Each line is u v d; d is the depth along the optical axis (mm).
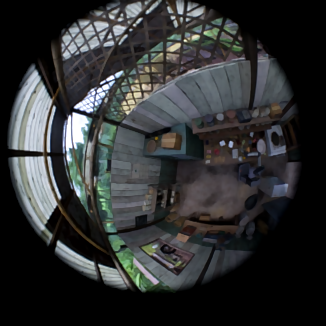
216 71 268
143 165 1877
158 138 1551
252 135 593
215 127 808
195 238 720
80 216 487
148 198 1589
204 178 1975
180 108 938
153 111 1057
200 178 2075
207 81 419
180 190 2337
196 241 578
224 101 548
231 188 1172
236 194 946
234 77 199
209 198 1597
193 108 861
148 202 1579
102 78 1399
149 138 1764
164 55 301
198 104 766
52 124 328
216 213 1149
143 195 1749
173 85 587
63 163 742
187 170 2498
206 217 1237
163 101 839
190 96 681
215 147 1318
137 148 1826
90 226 543
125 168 1573
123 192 1434
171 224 1724
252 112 307
